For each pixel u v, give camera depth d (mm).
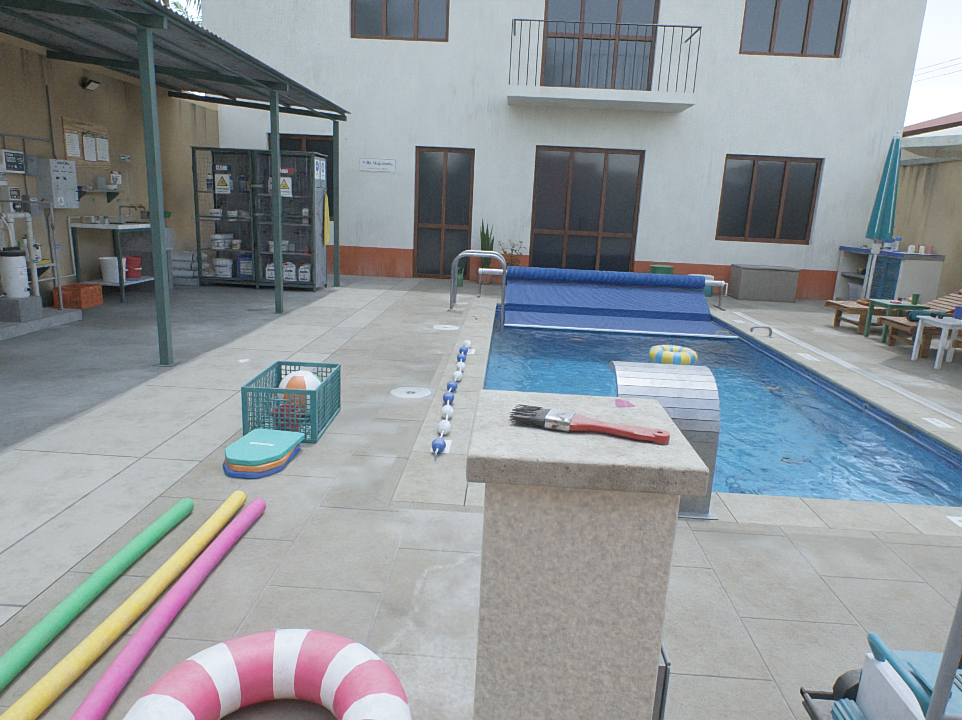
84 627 1968
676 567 2463
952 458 4060
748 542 2680
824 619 2187
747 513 2941
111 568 2182
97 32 5606
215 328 6353
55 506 2695
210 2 10415
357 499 2892
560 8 10335
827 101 10360
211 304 7690
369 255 11206
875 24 10078
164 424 3695
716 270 11012
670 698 1795
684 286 9291
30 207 6604
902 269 9099
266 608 2100
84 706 1591
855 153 10520
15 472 2992
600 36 9495
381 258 11209
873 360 6368
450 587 2263
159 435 3527
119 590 2157
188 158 9907
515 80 10487
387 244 11179
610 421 988
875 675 1528
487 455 832
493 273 9407
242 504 2757
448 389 4562
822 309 9869
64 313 6211
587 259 11220
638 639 909
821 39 10276
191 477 3032
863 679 1575
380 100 10646
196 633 1965
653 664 917
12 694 1697
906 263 9064
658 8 10238
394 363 5335
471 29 10342
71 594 2023
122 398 4114
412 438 3667
